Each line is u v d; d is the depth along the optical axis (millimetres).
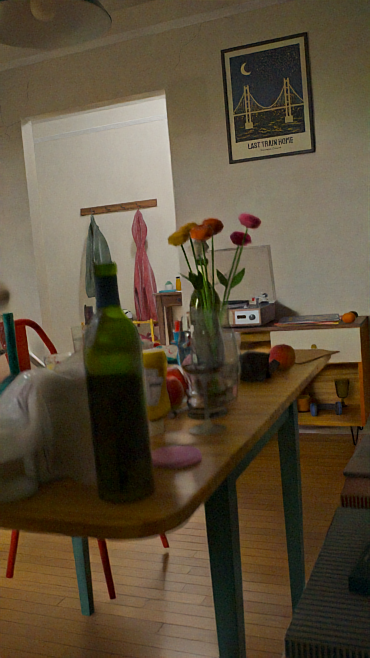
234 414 1160
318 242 3455
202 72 3574
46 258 6497
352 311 3233
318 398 3552
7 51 4039
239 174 3571
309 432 3604
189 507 751
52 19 1480
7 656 1689
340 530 1225
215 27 3512
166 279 6020
